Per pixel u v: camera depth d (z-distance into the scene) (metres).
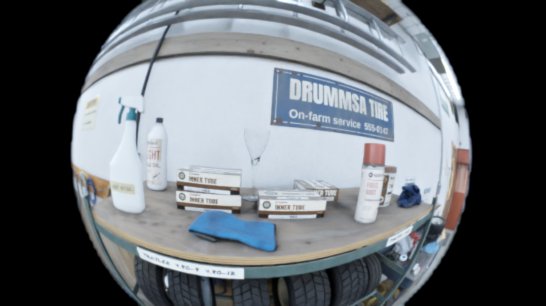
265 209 0.415
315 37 0.858
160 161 0.498
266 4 0.599
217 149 0.782
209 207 0.409
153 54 0.615
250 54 0.768
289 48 0.790
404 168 1.059
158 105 0.705
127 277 0.598
